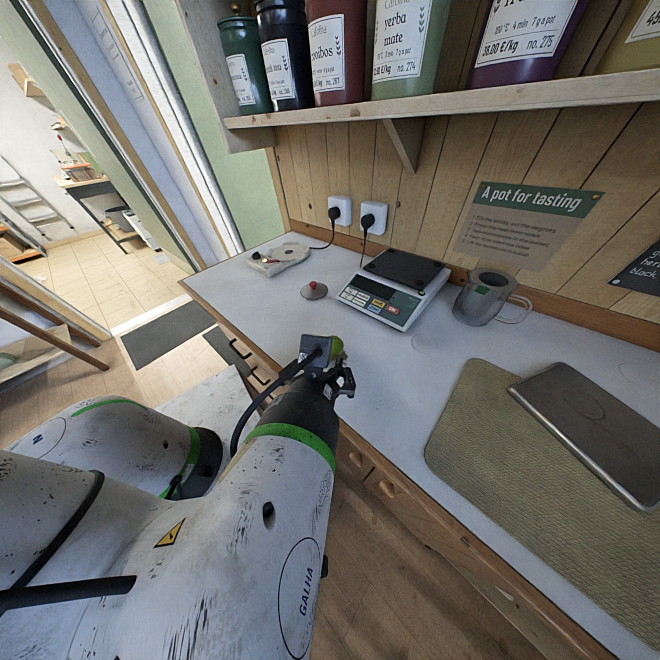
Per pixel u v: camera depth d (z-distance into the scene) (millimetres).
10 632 100
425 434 345
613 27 271
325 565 157
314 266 755
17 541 108
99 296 2328
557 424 324
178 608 93
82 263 2961
